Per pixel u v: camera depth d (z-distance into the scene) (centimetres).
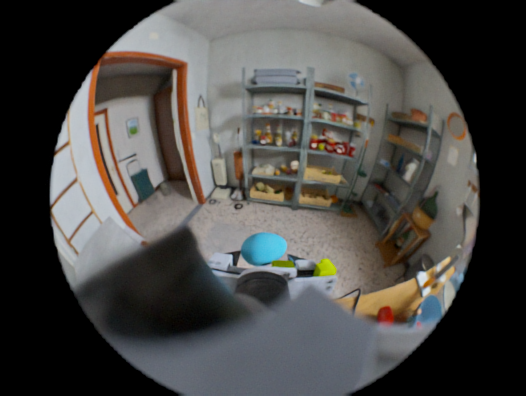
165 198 203.5
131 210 163.2
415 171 70.2
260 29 65.5
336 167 171.8
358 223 156.8
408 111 70.6
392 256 92.1
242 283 9.0
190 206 186.5
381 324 9.3
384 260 92.3
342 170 170.5
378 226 132.4
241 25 54.1
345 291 81.3
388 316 9.5
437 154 40.0
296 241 137.5
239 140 177.3
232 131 170.5
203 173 181.3
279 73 88.2
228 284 10.4
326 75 99.8
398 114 79.2
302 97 126.7
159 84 141.4
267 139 147.2
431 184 56.7
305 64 96.7
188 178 166.4
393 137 103.3
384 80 69.5
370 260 103.3
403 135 97.9
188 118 120.1
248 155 189.2
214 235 141.4
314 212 180.7
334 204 178.0
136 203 174.6
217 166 186.7
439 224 39.4
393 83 64.0
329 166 173.7
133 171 159.6
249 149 183.2
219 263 11.8
